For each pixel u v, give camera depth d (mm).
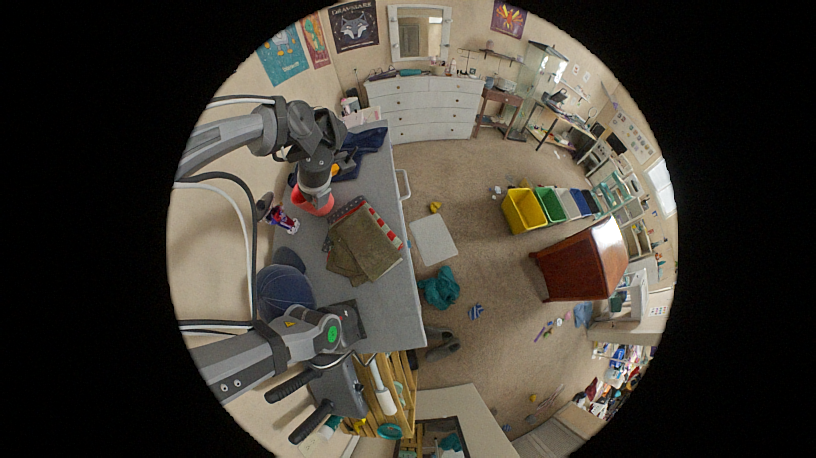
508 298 1084
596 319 903
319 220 366
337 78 802
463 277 1145
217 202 138
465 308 1070
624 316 537
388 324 290
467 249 1215
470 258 1191
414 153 1570
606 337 592
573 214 1201
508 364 898
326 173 180
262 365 56
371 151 443
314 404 263
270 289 201
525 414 657
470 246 1223
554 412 573
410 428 321
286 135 85
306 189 189
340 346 200
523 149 1710
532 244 1231
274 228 390
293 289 242
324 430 169
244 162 213
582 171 1735
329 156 169
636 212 859
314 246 342
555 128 1665
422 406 639
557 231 1281
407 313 298
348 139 455
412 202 1350
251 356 50
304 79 366
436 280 1082
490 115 1639
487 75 997
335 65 648
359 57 655
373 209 365
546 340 936
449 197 1370
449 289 1025
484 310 1061
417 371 910
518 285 1115
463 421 449
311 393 288
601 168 1272
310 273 320
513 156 1626
